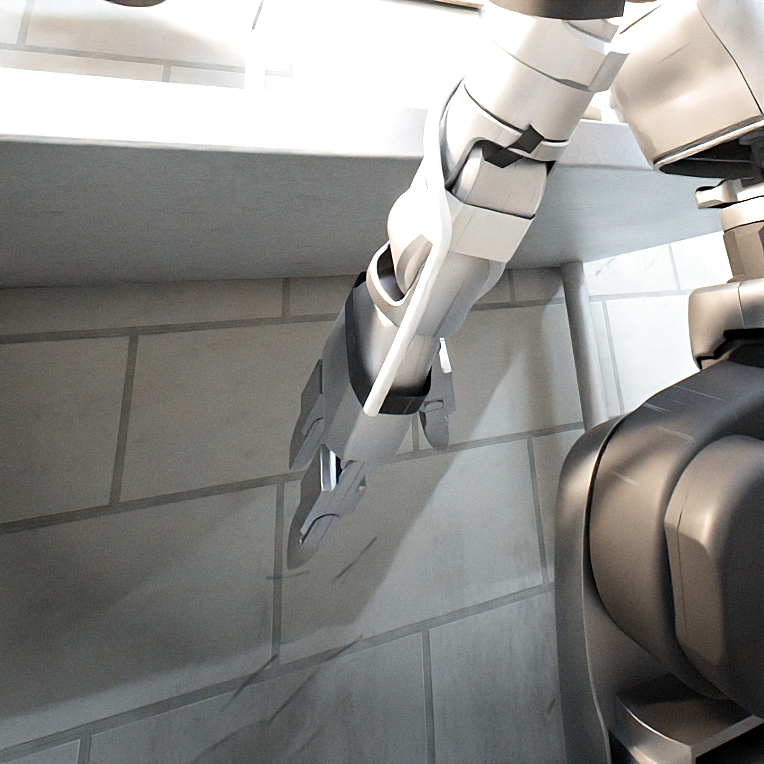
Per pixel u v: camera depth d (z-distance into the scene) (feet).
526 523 3.104
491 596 2.903
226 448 2.688
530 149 0.897
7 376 2.469
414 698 2.620
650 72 1.237
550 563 3.077
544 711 2.808
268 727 2.385
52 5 3.121
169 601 2.408
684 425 0.888
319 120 1.251
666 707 0.843
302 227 1.899
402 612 2.725
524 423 3.307
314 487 1.088
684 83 1.188
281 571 2.598
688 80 1.179
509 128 0.891
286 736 2.397
